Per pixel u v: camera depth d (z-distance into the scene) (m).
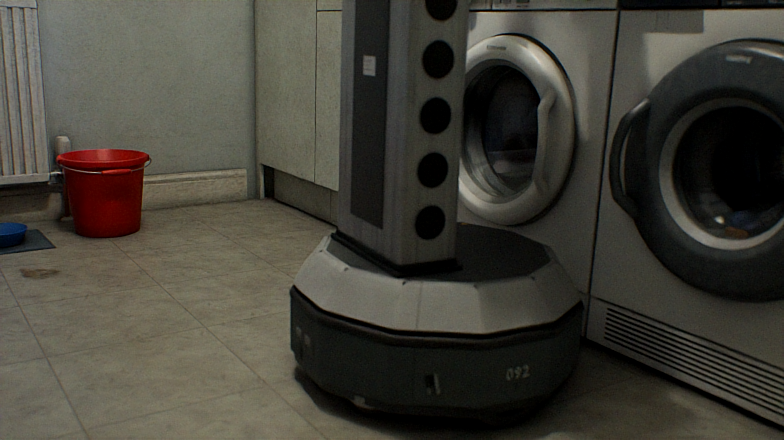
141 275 2.020
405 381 1.228
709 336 1.398
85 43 2.524
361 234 1.393
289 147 2.699
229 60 2.819
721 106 1.302
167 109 2.729
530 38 1.704
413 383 1.228
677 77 1.344
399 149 1.232
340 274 1.301
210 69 2.786
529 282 1.281
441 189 1.271
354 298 1.269
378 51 1.266
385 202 1.293
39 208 2.542
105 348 1.554
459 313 1.219
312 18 2.457
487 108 2.055
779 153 1.653
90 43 2.533
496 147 2.089
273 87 2.755
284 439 1.231
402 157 1.226
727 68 1.262
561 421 1.322
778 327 1.285
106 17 2.543
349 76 1.383
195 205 2.848
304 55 2.530
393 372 1.225
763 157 1.695
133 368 1.467
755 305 1.315
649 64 1.442
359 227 1.398
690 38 1.364
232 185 2.920
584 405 1.383
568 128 1.597
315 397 1.377
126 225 2.390
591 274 1.630
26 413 1.283
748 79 1.232
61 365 1.469
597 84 1.551
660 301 1.480
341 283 1.294
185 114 2.771
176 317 1.735
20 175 2.417
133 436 1.223
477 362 1.213
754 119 1.702
